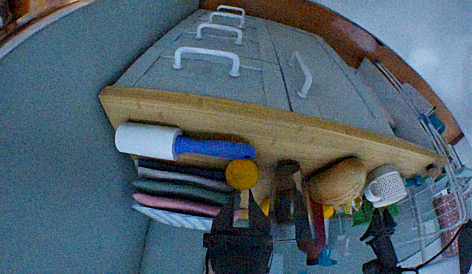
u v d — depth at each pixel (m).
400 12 0.071
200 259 0.495
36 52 0.084
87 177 0.216
